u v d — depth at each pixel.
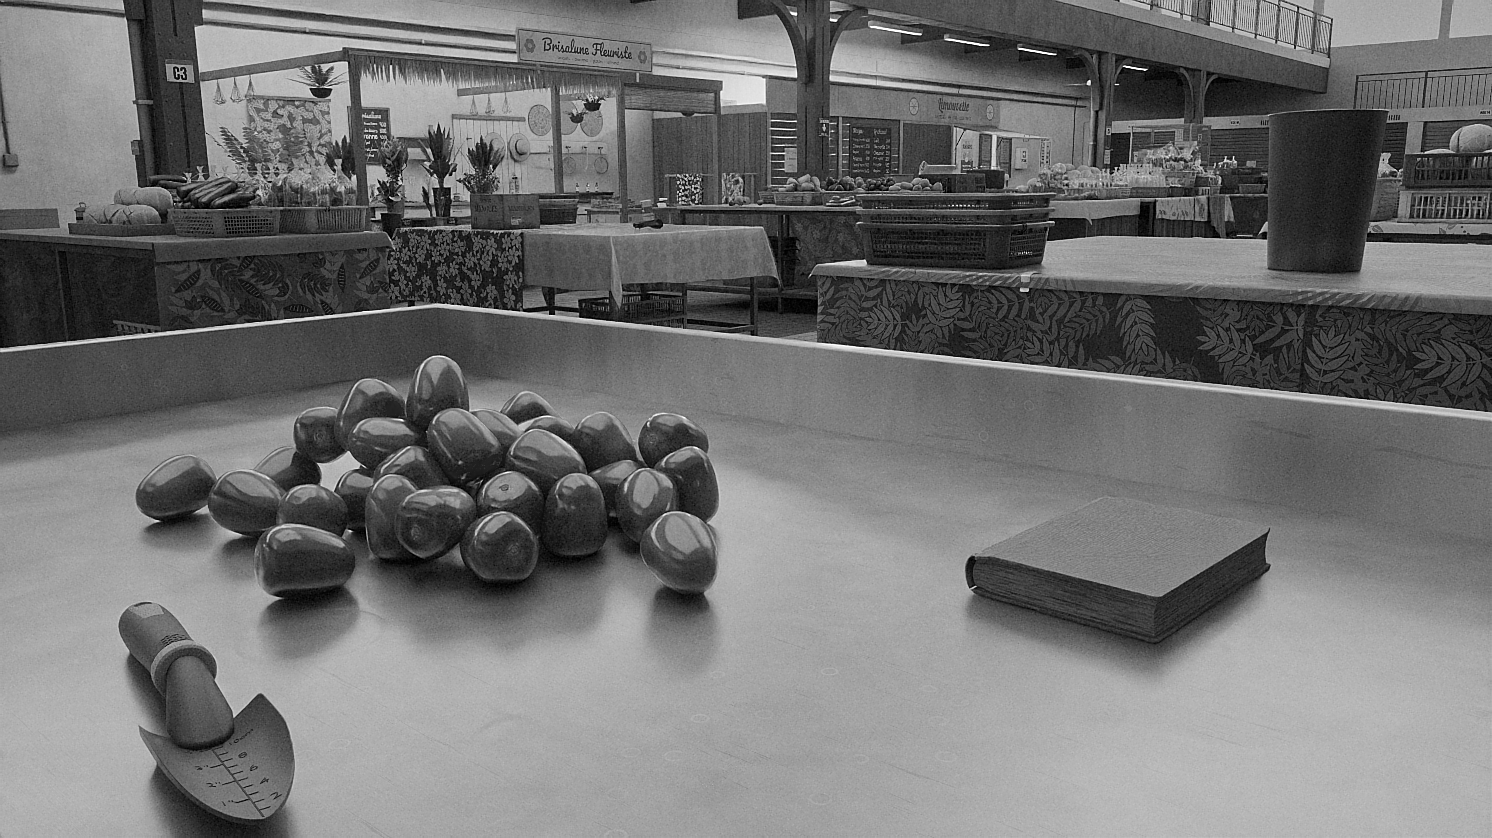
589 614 0.739
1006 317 2.233
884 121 17.659
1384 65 29.989
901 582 0.791
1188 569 0.722
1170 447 1.021
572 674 0.648
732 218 16.177
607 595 0.772
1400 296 1.778
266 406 1.451
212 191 4.661
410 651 0.683
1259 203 15.770
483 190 11.740
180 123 8.554
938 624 0.716
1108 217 10.717
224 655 0.680
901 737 0.571
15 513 0.983
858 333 2.468
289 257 4.743
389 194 10.970
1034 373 1.098
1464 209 4.260
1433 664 0.650
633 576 0.809
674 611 0.742
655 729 0.582
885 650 0.677
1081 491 1.017
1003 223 2.287
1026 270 2.281
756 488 1.038
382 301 5.100
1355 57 30.399
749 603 0.755
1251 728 0.577
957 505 0.977
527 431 0.885
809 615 0.733
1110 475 1.063
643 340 1.448
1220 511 0.951
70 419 1.366
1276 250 2.215
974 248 2.325
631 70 12.506
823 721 0.589
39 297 5.979
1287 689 0.620
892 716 0.594
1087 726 0.580
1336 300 1.836
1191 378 2.014
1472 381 1.736
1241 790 0.518
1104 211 10.609
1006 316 2.233
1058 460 1.095
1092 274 2.169
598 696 0.620
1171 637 0.692
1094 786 0.523
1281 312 1.899
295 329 1.568
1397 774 0.531
